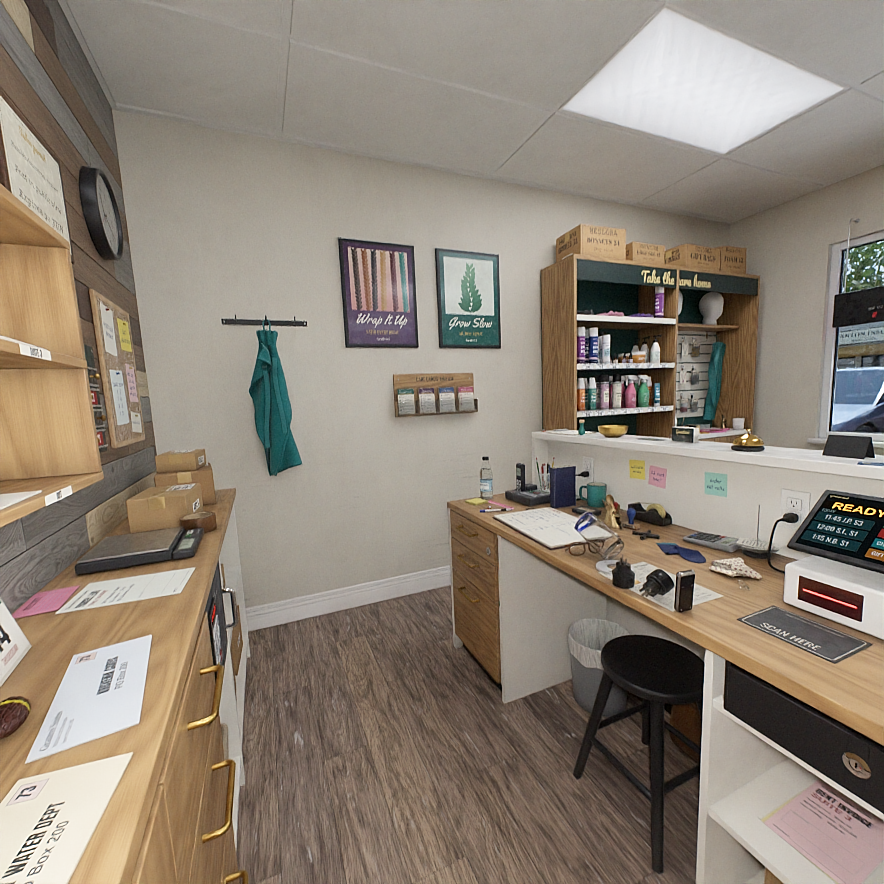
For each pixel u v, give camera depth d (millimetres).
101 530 1329
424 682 1871
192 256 2078
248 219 2157
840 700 665
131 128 1936
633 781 1183
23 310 567
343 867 1142
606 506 1553
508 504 1935
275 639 2264
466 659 2022
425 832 1225
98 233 1477
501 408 2858
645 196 2976
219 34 1537
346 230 2350
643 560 1239
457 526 1884
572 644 1657
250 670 2008
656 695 1118
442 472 2732
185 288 2080
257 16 1472
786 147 2432
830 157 2561
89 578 999
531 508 1845
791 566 944
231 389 2204
